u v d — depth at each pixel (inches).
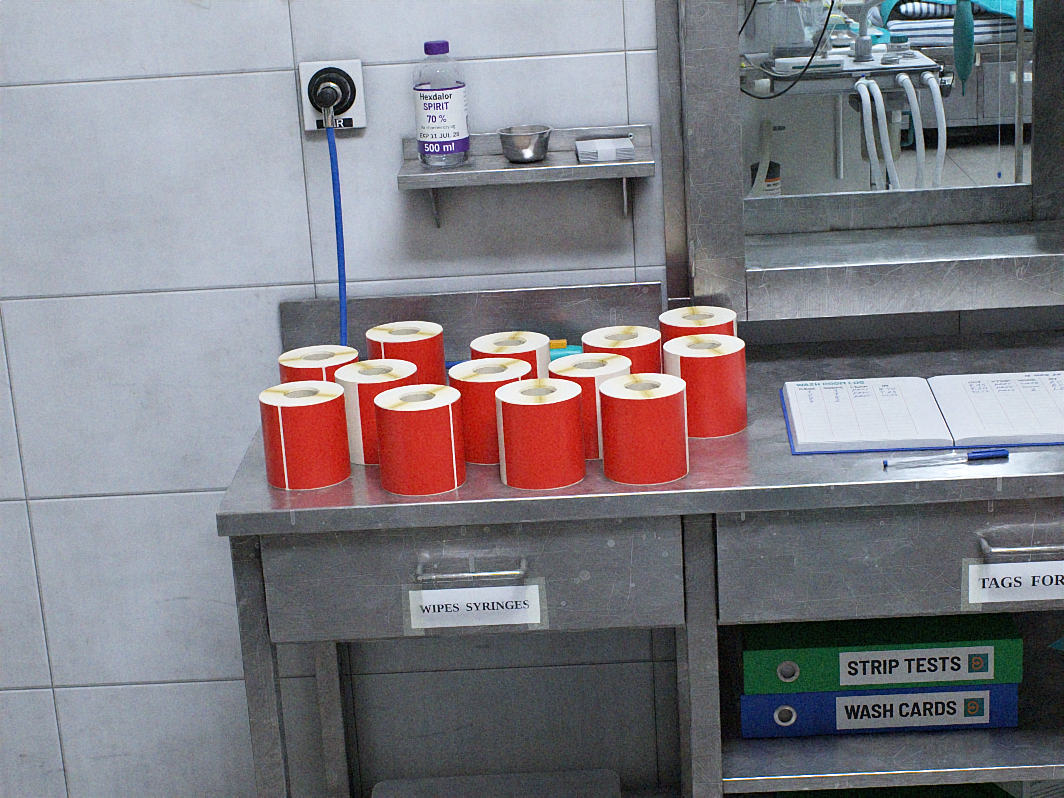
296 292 112.49
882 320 112.13
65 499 116.40
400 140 109.88
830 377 105.62
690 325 101.44
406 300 111.90
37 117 110.00
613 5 107.49
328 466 93.45
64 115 109.93
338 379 96.08
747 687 99.68
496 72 108.68
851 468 91.80
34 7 108.27
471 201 110.76
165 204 111.22
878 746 98.86
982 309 111.81
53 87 109.50
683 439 91.64
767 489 90.21
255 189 110.86
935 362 107.09
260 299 112.66
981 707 99.67
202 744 120.72
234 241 111.73
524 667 118.75
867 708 99.83
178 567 117.45
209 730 120.44
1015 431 93.81
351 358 99.30
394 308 112.05
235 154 110.32
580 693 119.15
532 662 118.64
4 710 120.39
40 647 119.14
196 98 109.48
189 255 112.03
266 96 109.36
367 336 103.15
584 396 94.24
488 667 118.81
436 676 119.05
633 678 118.78
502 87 108.90
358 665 118.97
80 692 119.92
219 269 112.22
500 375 94.89
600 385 92.35
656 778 120.63
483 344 100.33
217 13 108.13
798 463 92.89
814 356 109.54
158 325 113.24
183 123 109.90
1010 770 96.09
